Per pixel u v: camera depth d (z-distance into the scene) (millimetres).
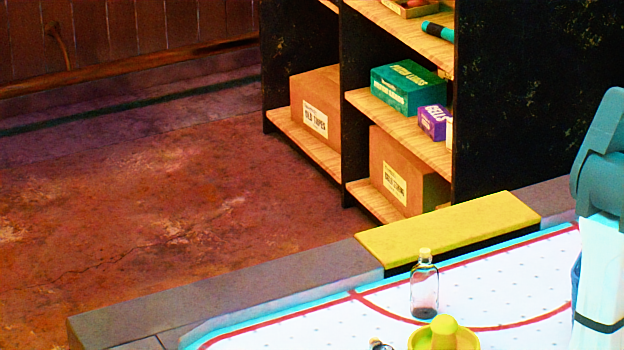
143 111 4216
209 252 3449
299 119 3938
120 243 3488
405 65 3513
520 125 3122
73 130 4093
